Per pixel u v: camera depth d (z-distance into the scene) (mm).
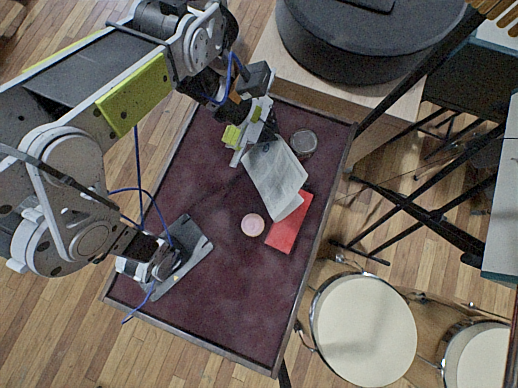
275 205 462
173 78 217
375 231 1336
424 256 1305
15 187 122
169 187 574
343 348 541
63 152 131
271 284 525
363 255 1284
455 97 744
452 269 1289
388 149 1442
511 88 650
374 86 654
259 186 523
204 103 325
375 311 558
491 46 577
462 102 751
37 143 120
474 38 582
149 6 205
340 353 539
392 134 714
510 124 543
